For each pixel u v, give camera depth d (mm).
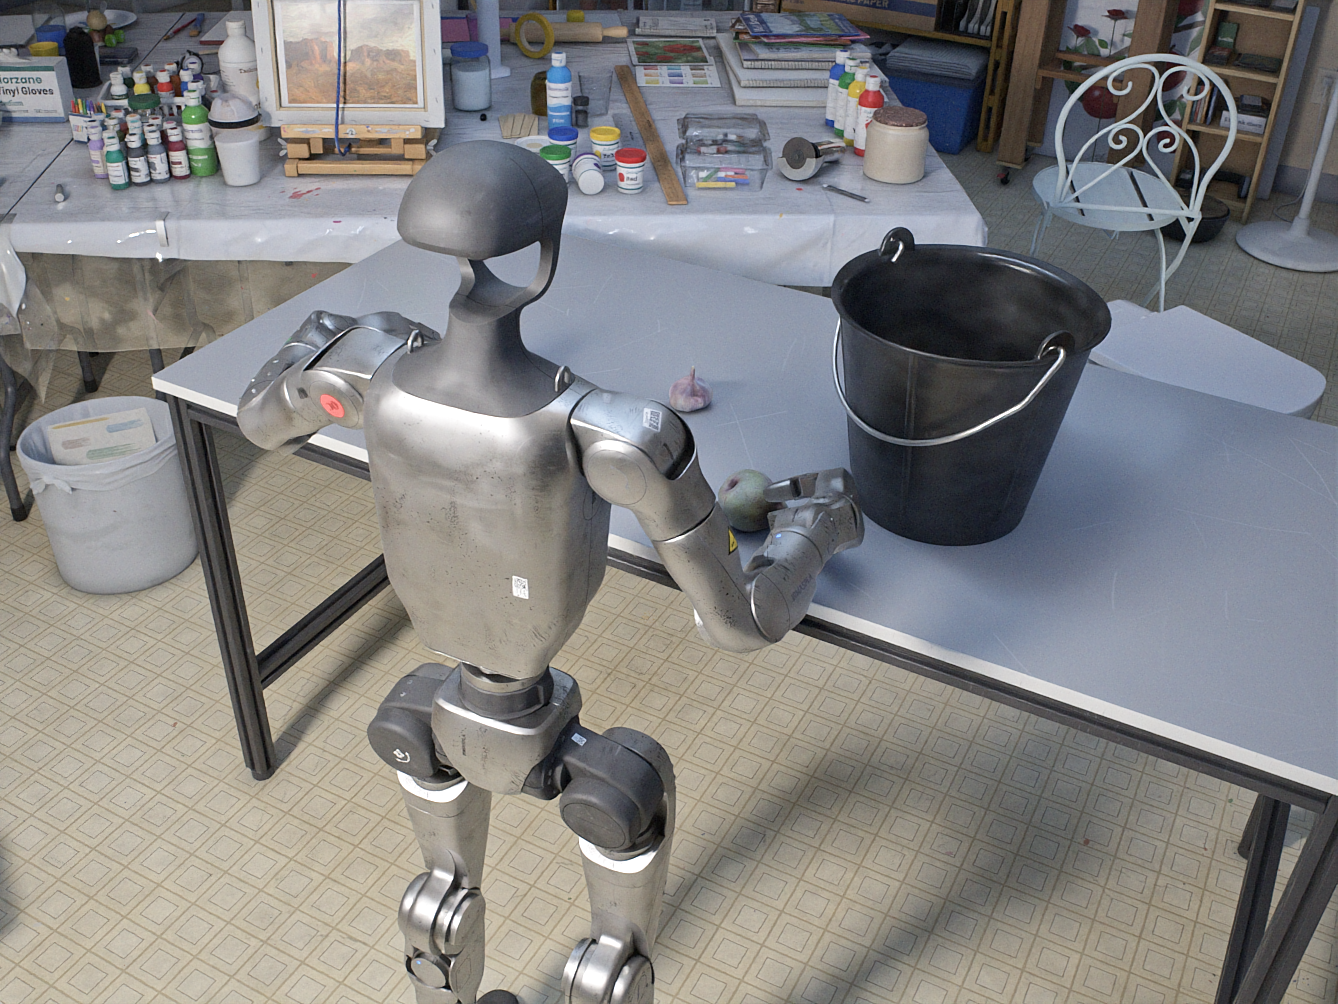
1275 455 1736
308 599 2679
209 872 2098
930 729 2415
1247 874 1867
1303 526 1601
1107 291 4003
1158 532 1582
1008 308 1608
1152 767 2346
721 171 2683
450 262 2168
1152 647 1405
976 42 4814
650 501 1099
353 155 2729
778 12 3677
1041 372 1387
